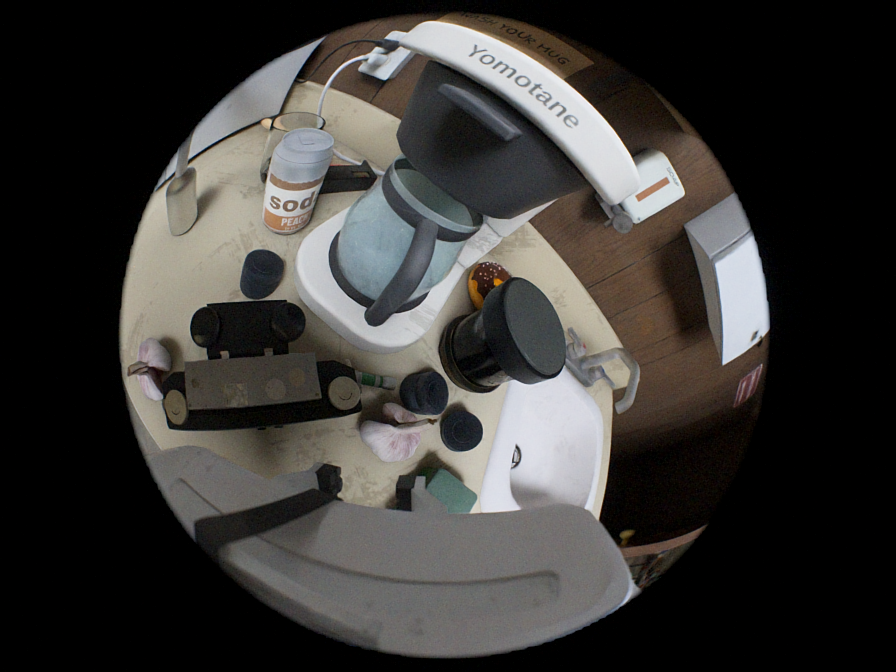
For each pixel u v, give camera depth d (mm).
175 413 80
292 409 147
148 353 81
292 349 211
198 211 161
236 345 133
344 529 60
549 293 482
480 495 270
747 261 112
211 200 176
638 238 328
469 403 312
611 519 927
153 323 108
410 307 260
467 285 391
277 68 109
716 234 171
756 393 283
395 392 261
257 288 191
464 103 61
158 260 115
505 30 106
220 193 186
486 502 264
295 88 225
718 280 185
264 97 172
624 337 507
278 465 164
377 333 231
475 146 98
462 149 102
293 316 158
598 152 70
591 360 468
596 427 497
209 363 111
